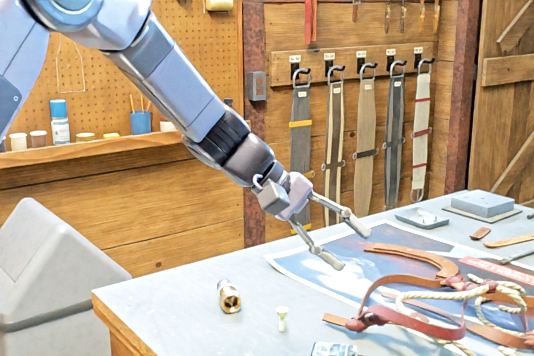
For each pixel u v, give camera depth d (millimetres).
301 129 2624
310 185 726
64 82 2053
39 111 2026
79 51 2059
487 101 3126
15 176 2059
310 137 2666
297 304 1023
